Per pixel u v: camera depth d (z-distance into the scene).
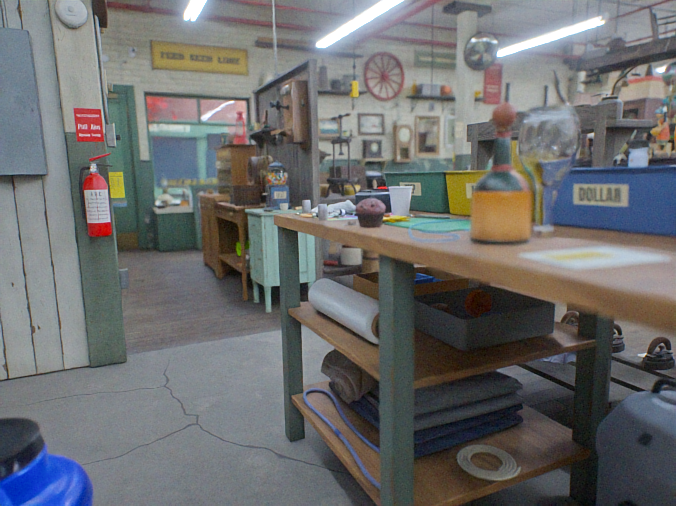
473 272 0.807
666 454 1.058
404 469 1.152
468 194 1.486
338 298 1.516
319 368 2.528
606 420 1.234
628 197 1.035
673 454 1.052
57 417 2.084
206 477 1.643
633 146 5.004
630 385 1.787
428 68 8.436
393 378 1.103
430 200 1.667
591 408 1.418
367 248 1.133
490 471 1.327
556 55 9.122
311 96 3.461
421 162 8.641
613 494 1.158
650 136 5.412
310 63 3.425
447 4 6.339
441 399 1.409
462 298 1.631
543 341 1.376
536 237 1.014
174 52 6.684
